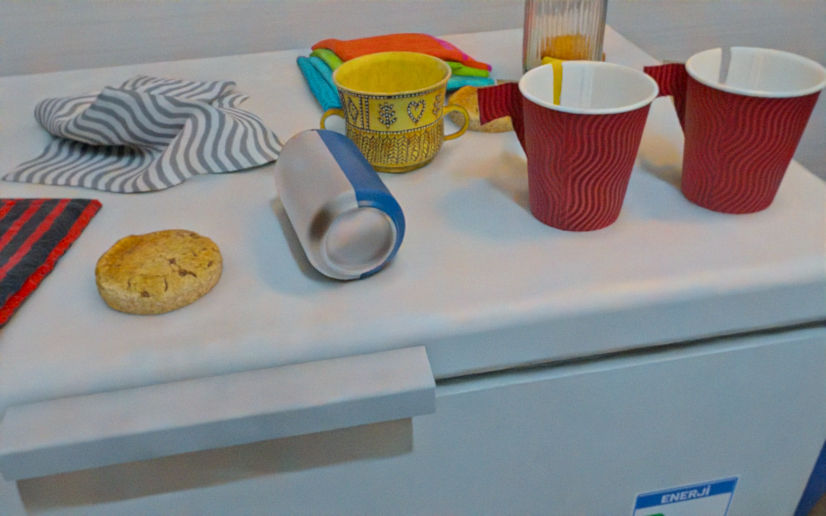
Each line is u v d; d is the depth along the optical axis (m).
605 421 0.512
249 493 0.488
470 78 0.726
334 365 0.425
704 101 0.479
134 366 0.412
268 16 0.910
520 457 0.518
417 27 0.951
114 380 0.411
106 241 0.516
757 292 0.461
